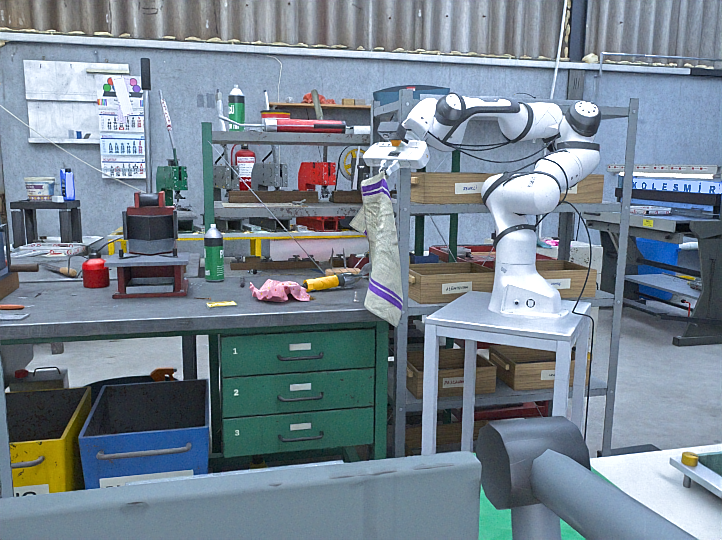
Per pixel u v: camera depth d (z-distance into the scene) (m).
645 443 2.934
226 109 5.329
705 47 6.364
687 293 4.886
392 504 0.110
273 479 0.106
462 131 1.839
